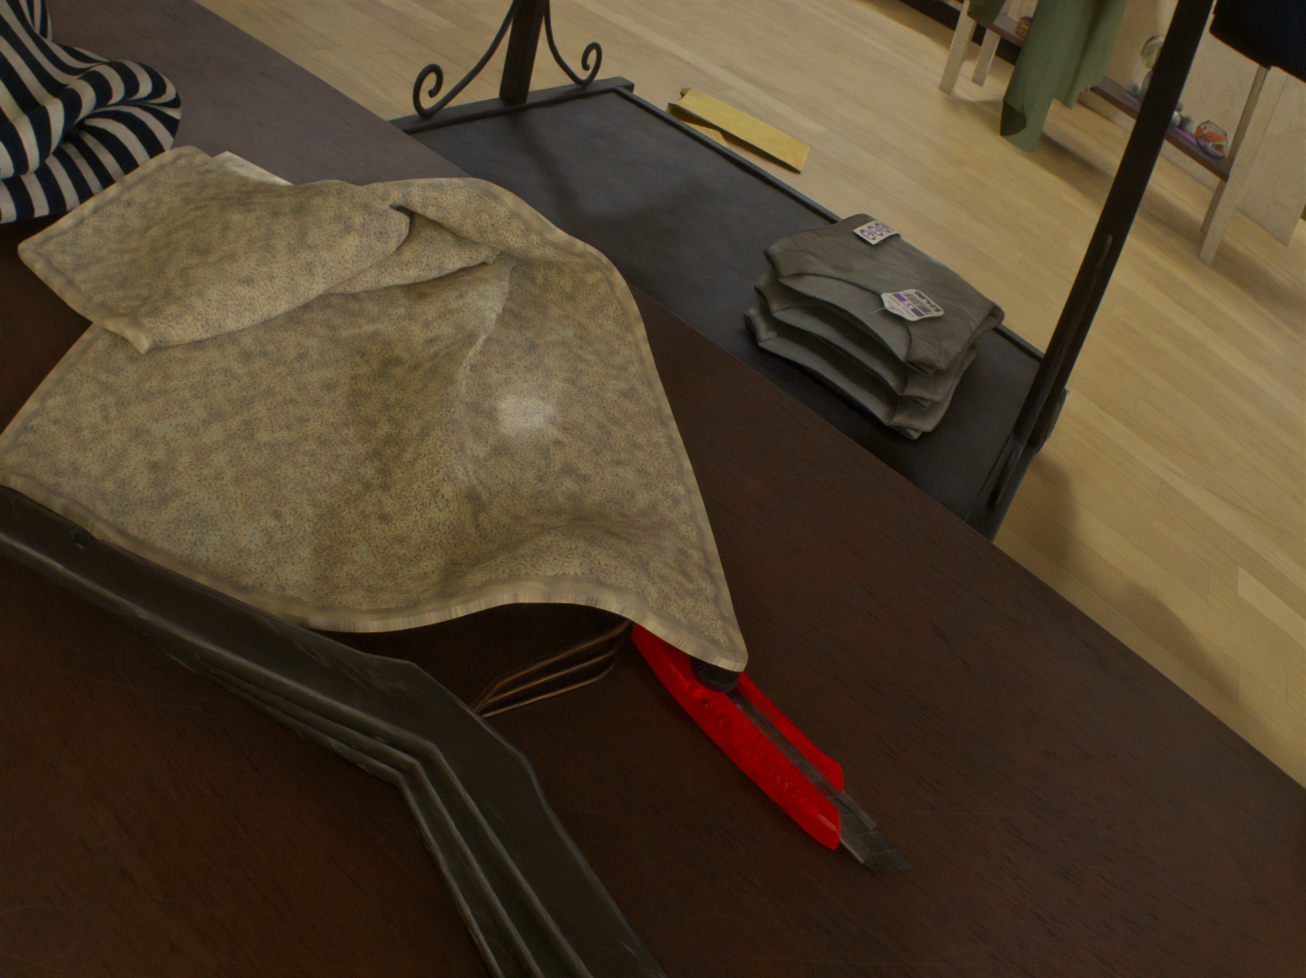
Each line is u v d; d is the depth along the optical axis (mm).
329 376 497
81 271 496
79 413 416
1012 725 468
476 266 607
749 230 1161
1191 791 469
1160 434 1494
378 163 710
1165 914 399
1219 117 3724
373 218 548
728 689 411
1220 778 484
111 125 551
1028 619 539
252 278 499
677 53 2198
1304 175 3561
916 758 432
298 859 308
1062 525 1160
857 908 363
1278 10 549
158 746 318
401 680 331
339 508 430
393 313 558
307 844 314
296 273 515
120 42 759
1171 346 1871
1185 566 1194
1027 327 1624
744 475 555
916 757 433
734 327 962
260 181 586
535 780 320
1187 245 2705
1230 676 1035
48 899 262
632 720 401
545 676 377
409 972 293
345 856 316
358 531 424
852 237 1070
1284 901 424
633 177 1172
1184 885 416
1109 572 1116
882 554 541
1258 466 1569
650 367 598
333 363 507
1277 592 1237
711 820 376
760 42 2565
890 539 554
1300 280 3224
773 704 432
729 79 2164
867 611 500
